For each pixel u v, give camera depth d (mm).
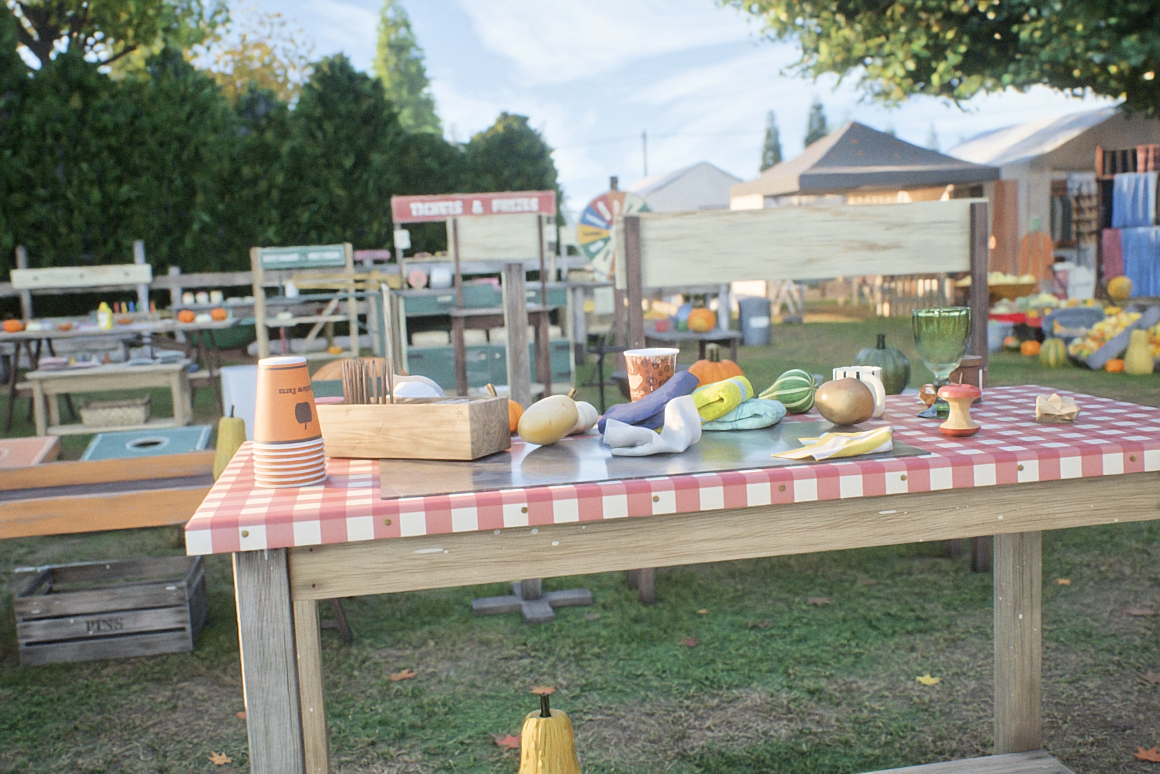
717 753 2684
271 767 1375
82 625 3506
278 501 1385
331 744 2826
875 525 1498
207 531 1298
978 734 2706
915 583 3888
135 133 14768
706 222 3742
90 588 3837
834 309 18786
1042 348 9572
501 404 1628
